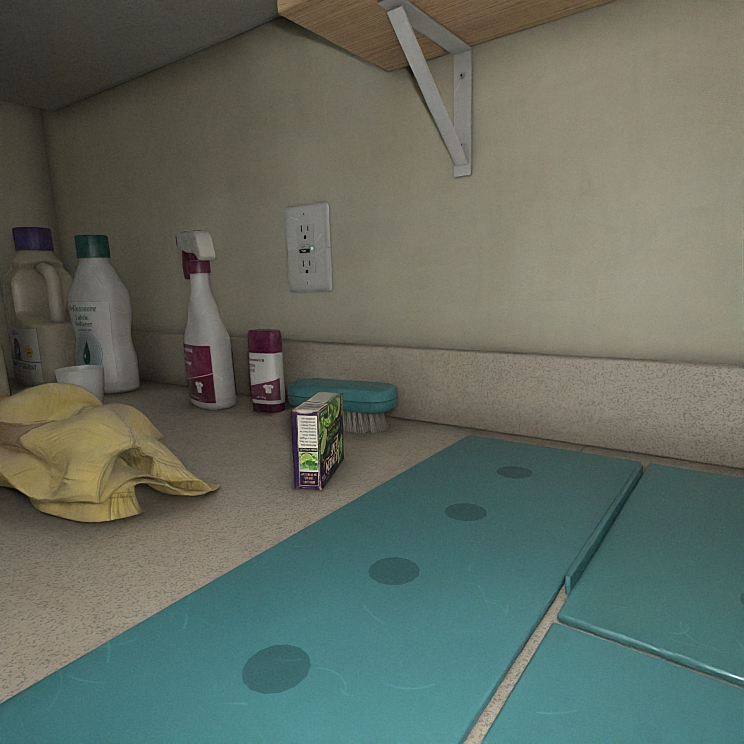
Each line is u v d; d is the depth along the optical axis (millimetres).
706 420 510
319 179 756
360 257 736
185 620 294
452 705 231
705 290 511
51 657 278
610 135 537
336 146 731
